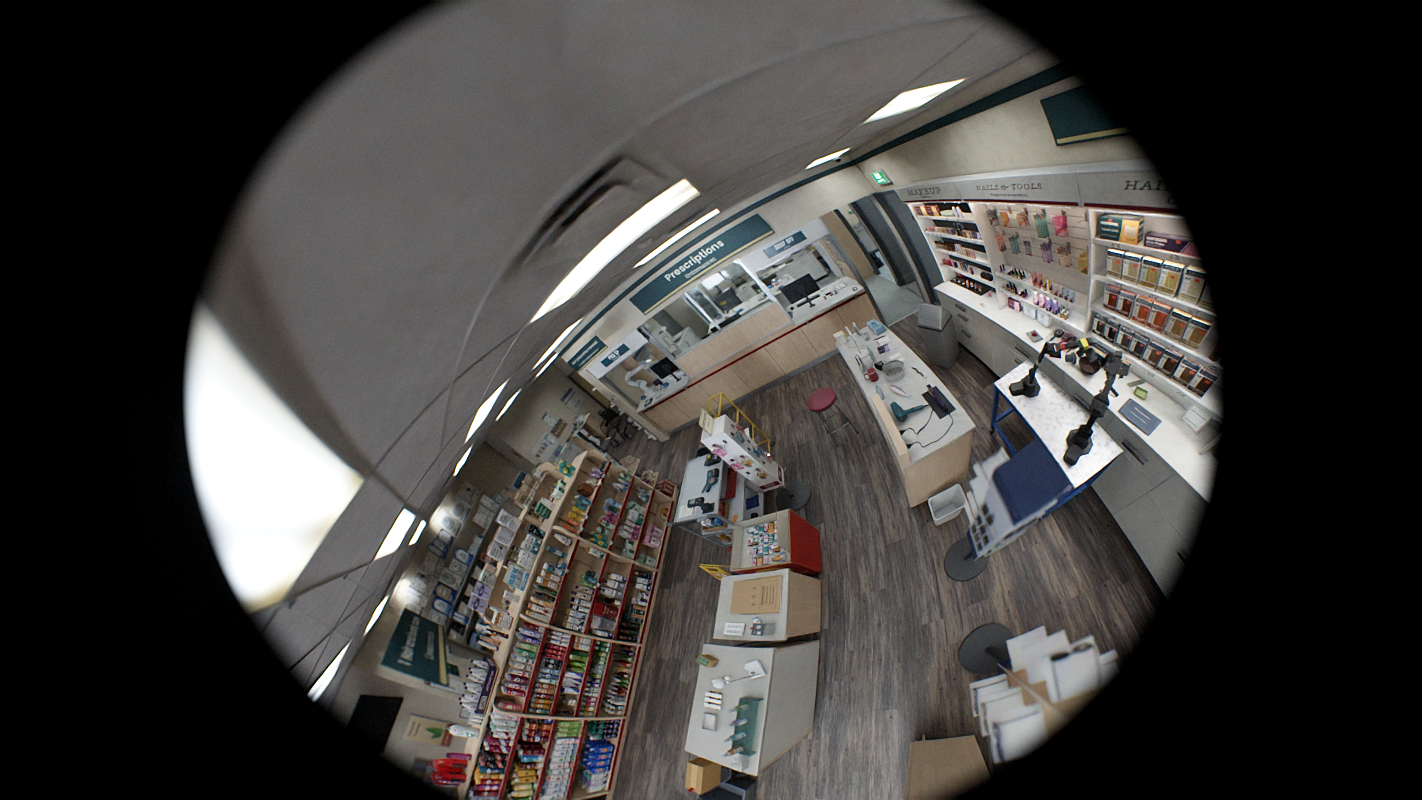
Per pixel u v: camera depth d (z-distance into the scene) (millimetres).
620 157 429
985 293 1511
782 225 2888
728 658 907
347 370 169
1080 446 389
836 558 1849
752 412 4478
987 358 1737
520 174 244
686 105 270
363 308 150
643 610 2287
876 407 1631
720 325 4260
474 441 3415
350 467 238
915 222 2404
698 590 2379
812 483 2727
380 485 462
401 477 704
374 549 482
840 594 1513
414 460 827
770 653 835
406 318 286
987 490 543
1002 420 1432
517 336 1358
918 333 3071
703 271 3426
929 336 2311
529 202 354
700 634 1817
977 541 593
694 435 5074
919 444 1328
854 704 498
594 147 301
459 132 77
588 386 8863
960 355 2280
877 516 1910
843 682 729
